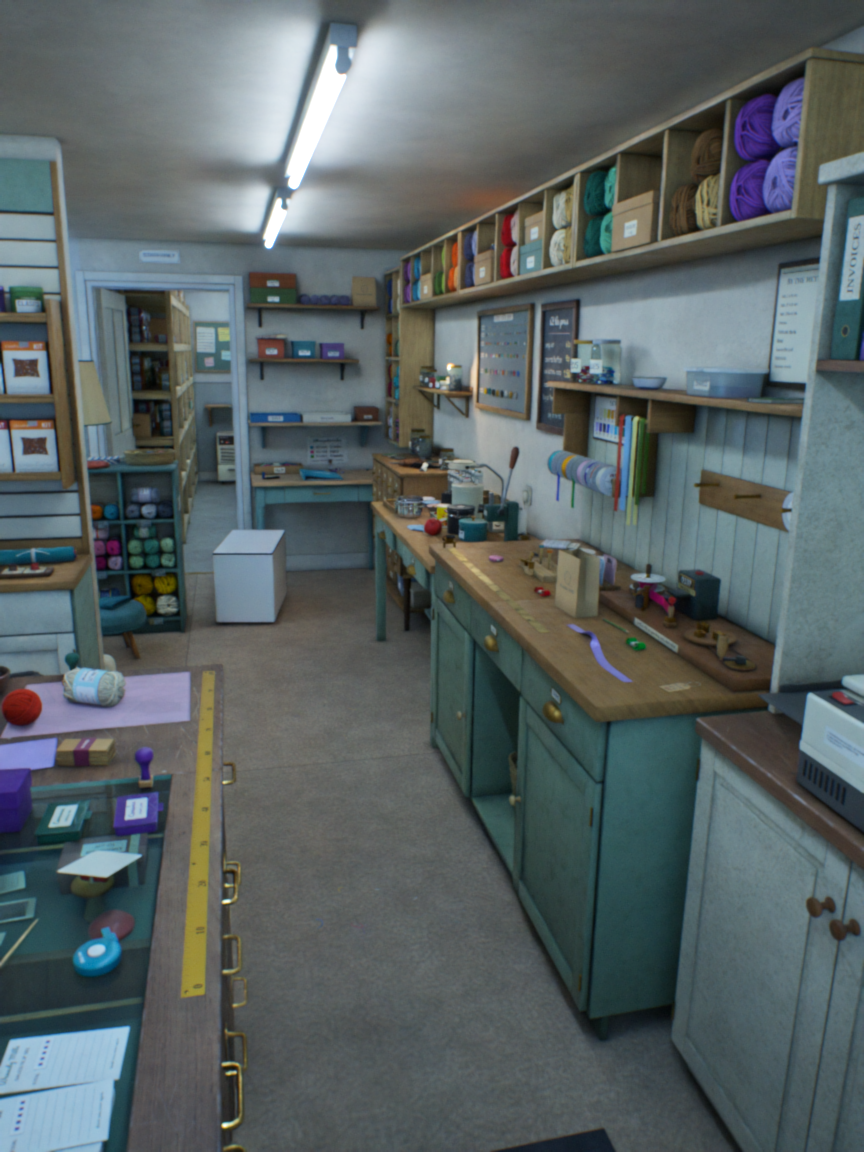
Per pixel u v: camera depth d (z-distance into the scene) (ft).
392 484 16.789
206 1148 2.542
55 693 5.879
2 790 4.129
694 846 6.013
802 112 5.505
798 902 4.900
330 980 7.467
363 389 20.591
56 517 10.482
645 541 9.493
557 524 12.164
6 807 4.136
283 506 20.832
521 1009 7.165
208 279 19.151
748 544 7.585
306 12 5.929
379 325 20.311
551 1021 7.039
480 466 12.940
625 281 9.758
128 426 22.186
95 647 10.804
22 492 10.346
